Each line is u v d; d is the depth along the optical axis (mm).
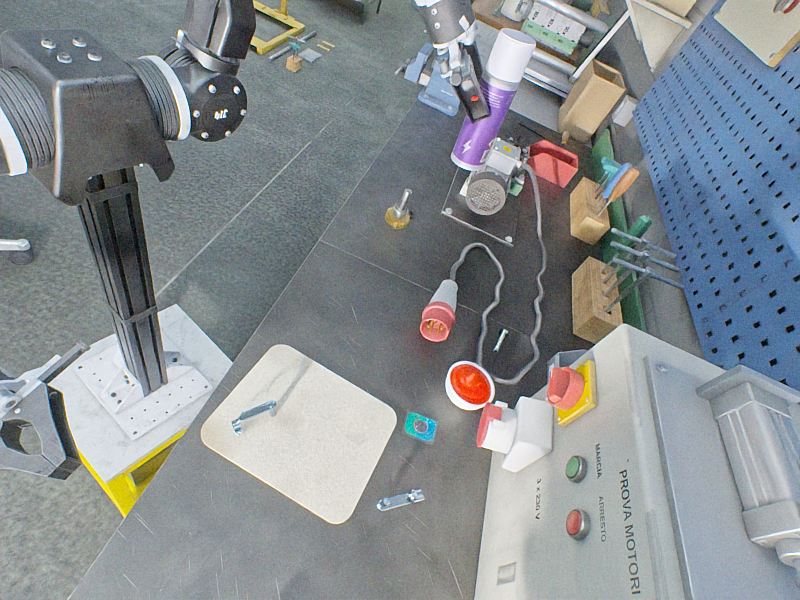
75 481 1252
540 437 548
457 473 672
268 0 3969
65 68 444
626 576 354
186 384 1043
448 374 732
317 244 890
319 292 811
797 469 372
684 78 1261
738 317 706
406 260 949
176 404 1007
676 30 1489
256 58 3204
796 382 573
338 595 523
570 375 517
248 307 1815
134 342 829
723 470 405
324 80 3341
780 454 377
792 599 342
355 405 684
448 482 658
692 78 1214
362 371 733
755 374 425
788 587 348
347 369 726
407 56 4235
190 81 555
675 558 340
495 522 599
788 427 405
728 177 882
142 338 840
